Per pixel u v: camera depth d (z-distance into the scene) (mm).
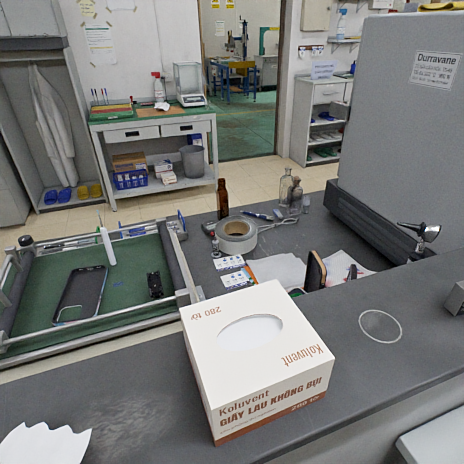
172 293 621
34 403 321
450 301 403
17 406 319
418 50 663
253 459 277
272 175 3374
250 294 353
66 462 265
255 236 941
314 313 415
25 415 311
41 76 2522
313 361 282
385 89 766
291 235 1019
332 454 471
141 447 286
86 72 2668
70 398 325
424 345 372
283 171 3461
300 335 306
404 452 533
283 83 3413
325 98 3150
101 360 361
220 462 276
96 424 303
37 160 2879
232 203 2859
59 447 271
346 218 1010
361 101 851
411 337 382
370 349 368
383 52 750
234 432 284
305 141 3373
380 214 869
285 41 3203
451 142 636
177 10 2663
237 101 6616
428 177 702
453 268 487
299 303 431
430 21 627
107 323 561
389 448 572
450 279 466
